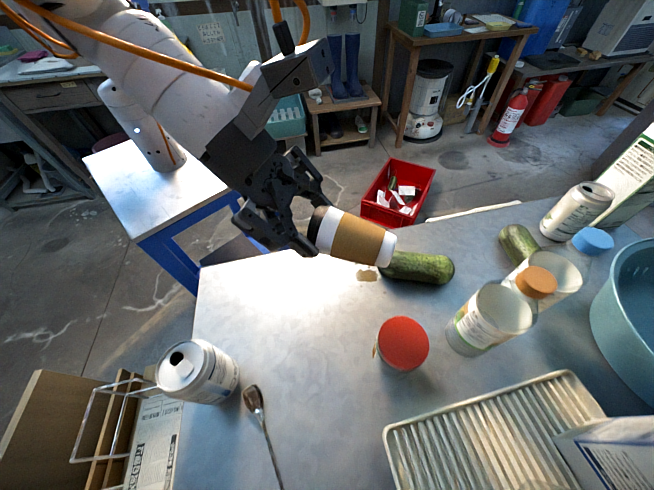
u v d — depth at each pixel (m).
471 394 0.370
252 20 1.709
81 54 0.224
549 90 2.122
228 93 0.237
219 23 1.680
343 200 1.805
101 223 1.723
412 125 2.162
